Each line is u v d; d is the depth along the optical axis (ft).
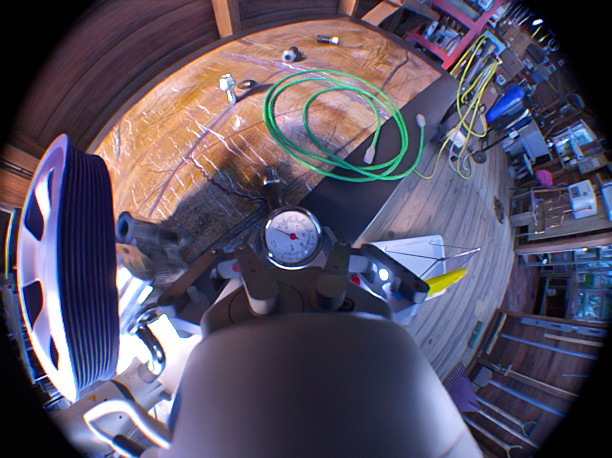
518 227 3.993
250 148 0.572
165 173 0.523
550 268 3.983
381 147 0.648
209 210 0.526
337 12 1.174
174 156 0.536
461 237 3.459
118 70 0.387
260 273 0.243
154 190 0.509
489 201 3.899
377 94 0.698
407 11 1.428
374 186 0.614
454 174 3.741
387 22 1.671
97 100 0.404
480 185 3.916
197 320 0.189
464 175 3.822
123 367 0.717
